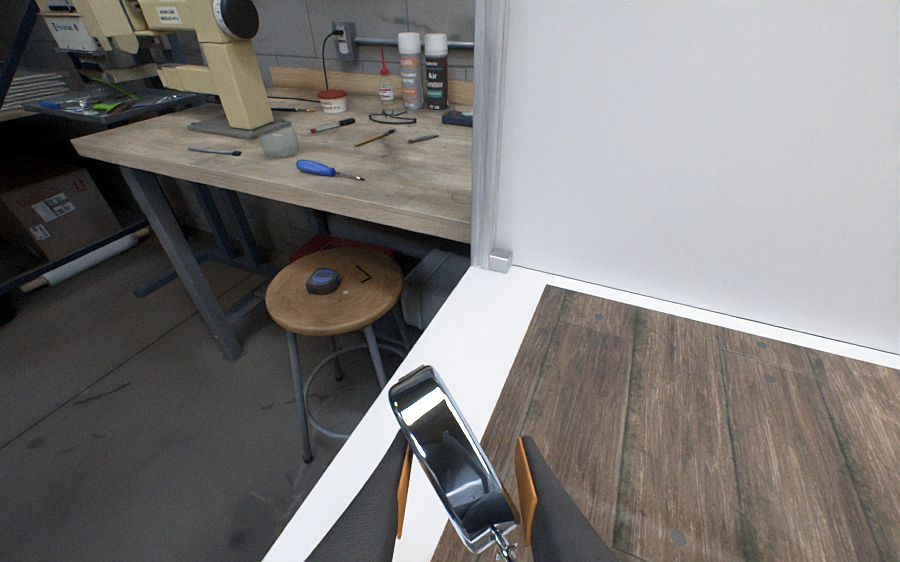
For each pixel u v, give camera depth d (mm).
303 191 782
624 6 380
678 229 479
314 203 789
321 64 1459
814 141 380
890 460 357
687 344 474
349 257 1101
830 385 424
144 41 1453
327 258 1098
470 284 574
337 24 1295
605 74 419
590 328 498
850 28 329
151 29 1010
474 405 410
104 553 1067
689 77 391
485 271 600
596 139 459
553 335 489
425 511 328
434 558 300
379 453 369
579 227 531
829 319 467
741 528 314
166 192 2401
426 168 852
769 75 366
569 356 461
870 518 319
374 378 1531
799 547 303
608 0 383
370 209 734
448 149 947
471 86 1252
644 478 347
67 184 2164
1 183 2062
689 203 457
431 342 482
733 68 374
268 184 814
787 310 481
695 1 358
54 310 1879
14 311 1877
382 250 1605
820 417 393
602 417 396
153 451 1301
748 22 352
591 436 379
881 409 399
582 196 505
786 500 331
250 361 1608
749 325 499
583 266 563
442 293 1323
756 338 480
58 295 1971
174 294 1966
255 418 1395
